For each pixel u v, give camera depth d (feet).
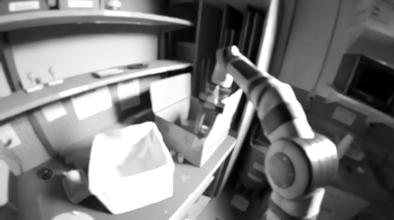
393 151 2.086
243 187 4.879
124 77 1.762
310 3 2.461
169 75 3.532
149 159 2.024
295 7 2.616
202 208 3.671
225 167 3.543
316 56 2.899
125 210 1.322
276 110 0.503
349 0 1.866
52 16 0.784
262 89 0.583
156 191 1.437
